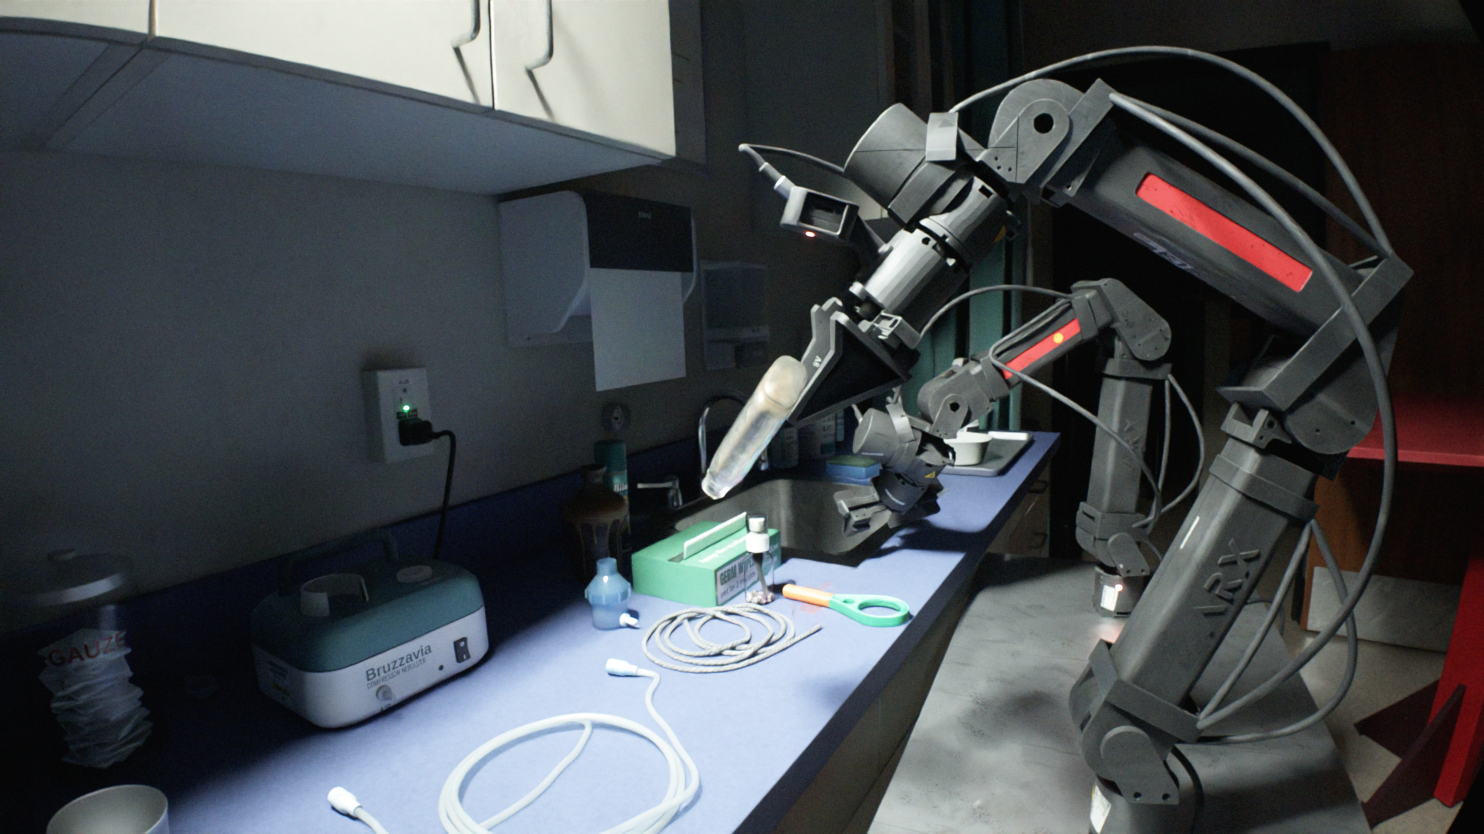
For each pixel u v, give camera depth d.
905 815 0.572
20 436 0.568
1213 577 0.452
